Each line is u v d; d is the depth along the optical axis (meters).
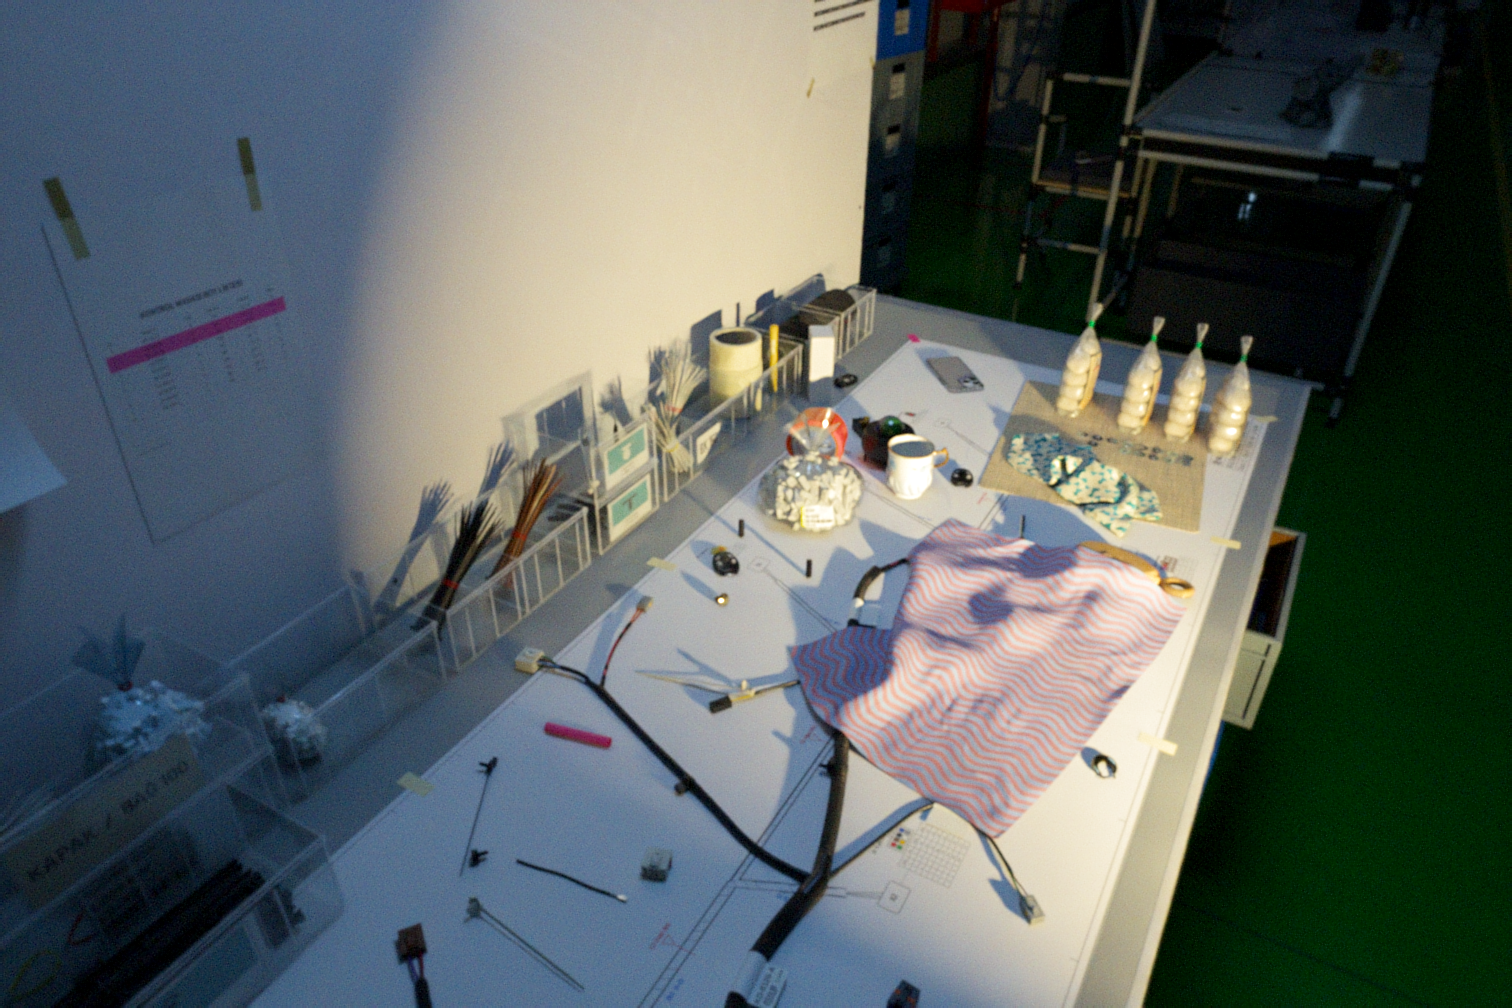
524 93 1.407
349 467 1.322
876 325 2.342
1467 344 4.606
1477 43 11.766
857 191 2.448
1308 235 5.858
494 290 1.463
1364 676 2.750
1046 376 2.133
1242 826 2.323
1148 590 1.492
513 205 1.449
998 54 7.146
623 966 1.007
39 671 1.042
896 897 1.078
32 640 1.027
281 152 1.115
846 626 1.446
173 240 1.038
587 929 1.040
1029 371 2.151
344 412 1.290
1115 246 5.642
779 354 2.114
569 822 1.152
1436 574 3.142
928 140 6.604
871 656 1.383
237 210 1.089
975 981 1.000
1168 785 1.213
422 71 1.248
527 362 1.570
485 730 1.268
